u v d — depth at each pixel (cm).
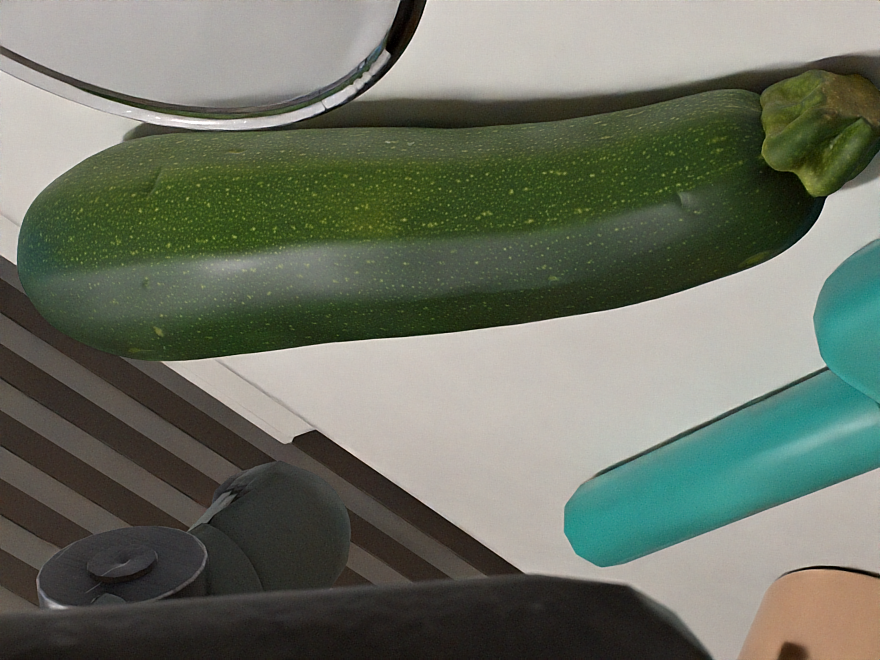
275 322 35.1
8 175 43.0
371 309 33.9
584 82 33.1
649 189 30.6
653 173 30.6
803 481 38.3
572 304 32.4
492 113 34.8
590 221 31.1
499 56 33.3
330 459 77.0
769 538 45.9
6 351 68.5
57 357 70.0
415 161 33.2
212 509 18.0
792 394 38.2
